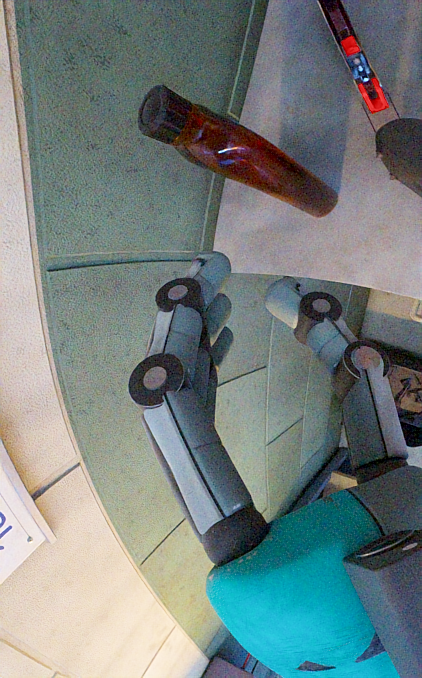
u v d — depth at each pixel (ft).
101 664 0.881
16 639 0.410
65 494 0.657
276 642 0.182
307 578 0.173
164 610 1.468
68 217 0.246
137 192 0.384
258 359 1.735
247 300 1.336
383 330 3.508
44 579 0.573
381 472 0.292
